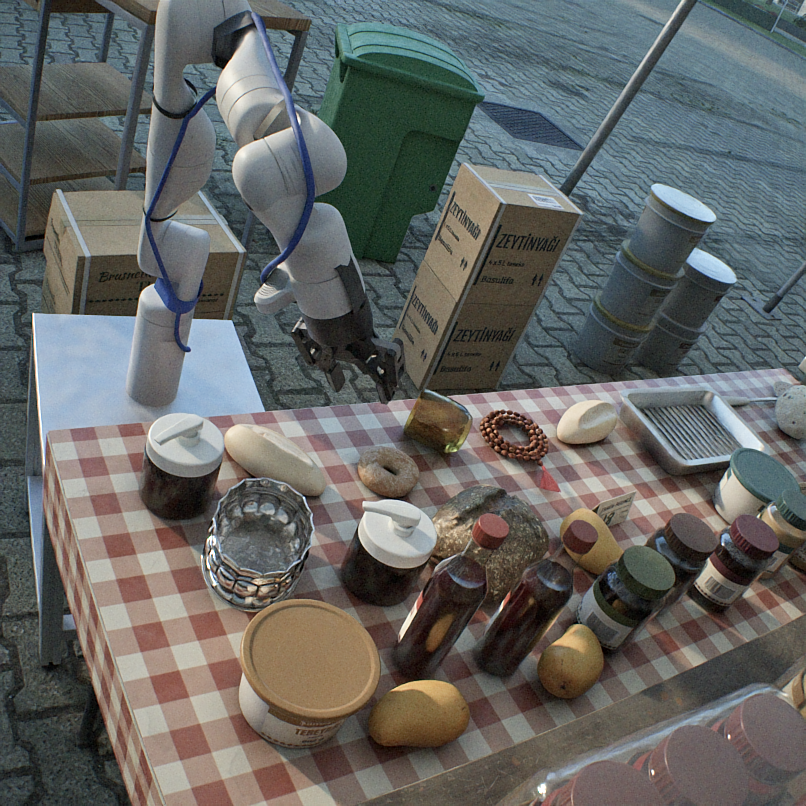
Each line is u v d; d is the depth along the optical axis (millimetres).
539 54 7906
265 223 767
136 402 1400
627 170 5534
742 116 9490
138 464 1023
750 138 8431
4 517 1765
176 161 1052
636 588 951
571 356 3173
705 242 4890
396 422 1260
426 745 816
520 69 7008
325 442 1172
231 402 1481
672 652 1062
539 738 680
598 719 714
